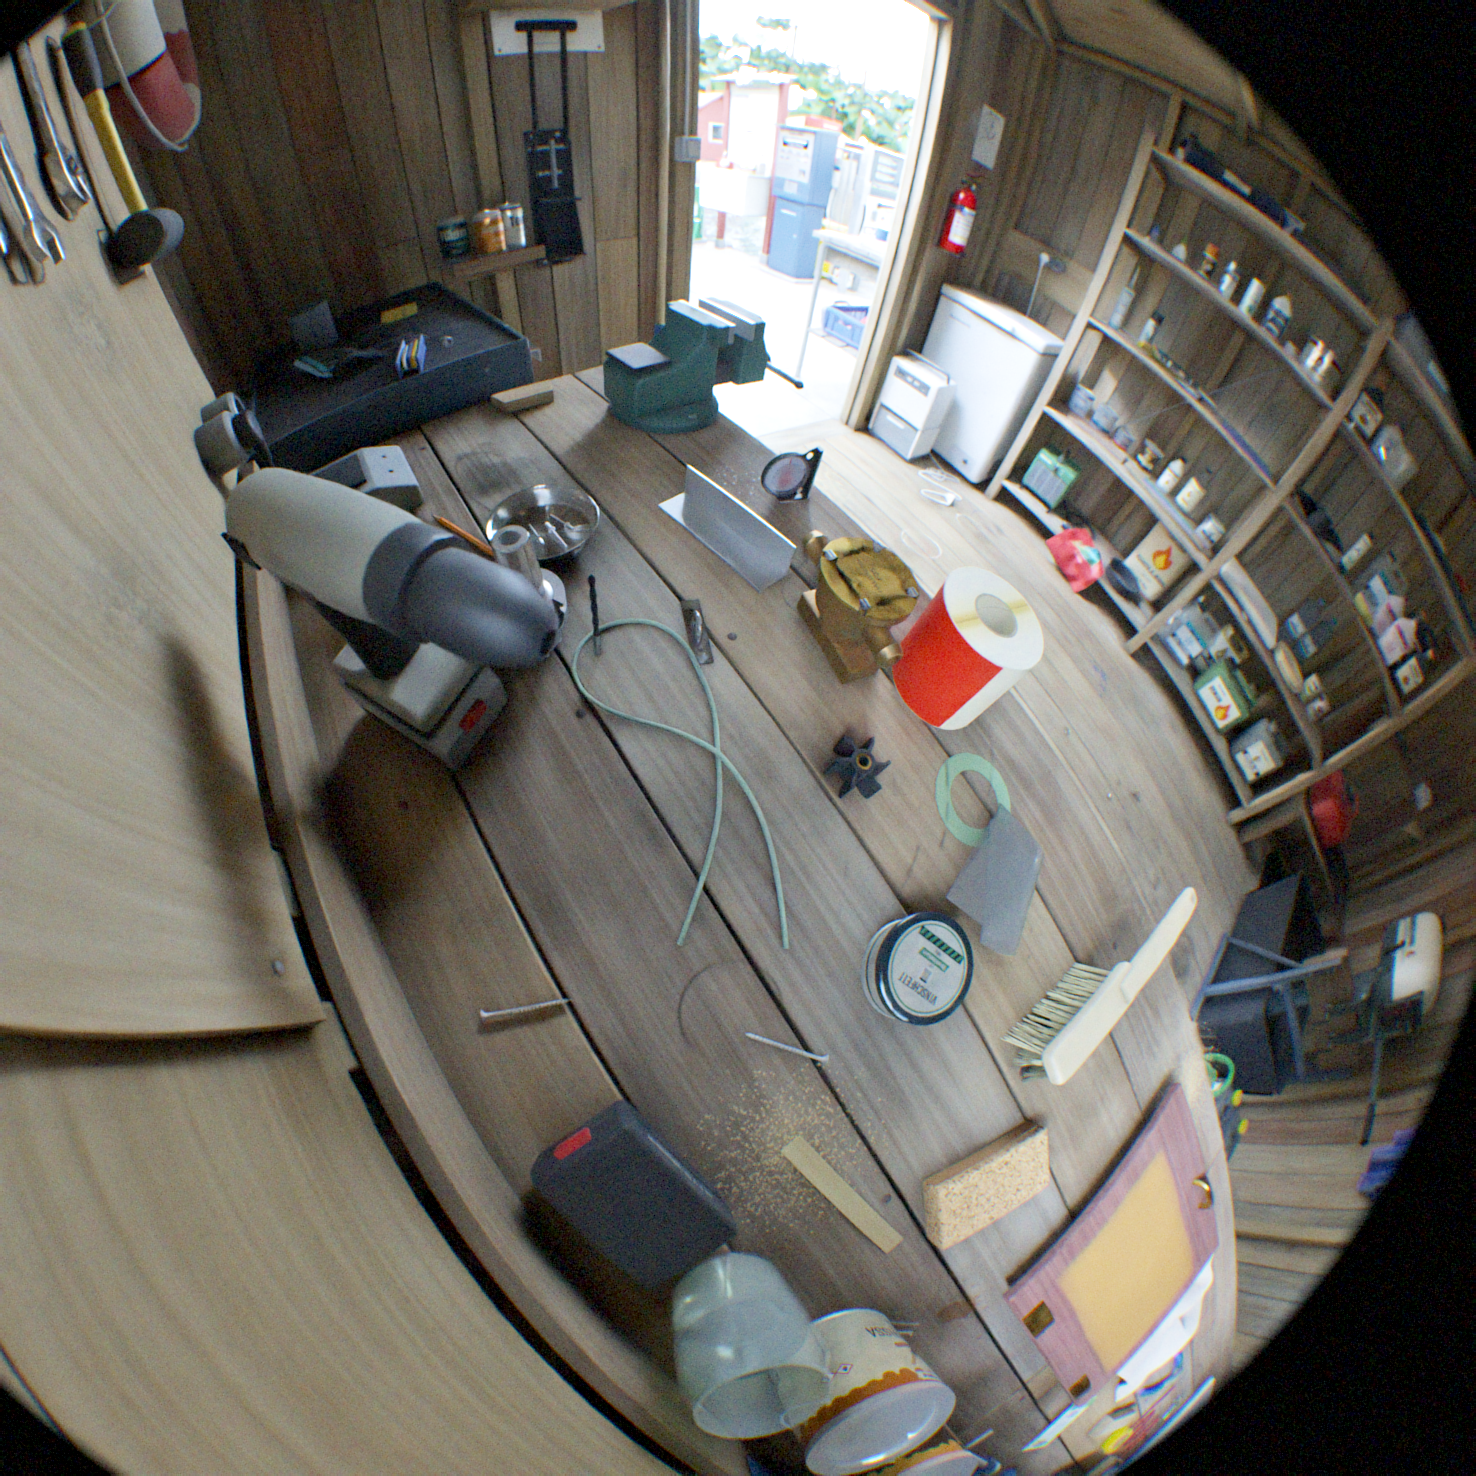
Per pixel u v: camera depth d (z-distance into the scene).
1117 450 1.204
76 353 0.137
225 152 0.334
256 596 0.390
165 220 0.165
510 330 0.618
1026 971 0.293
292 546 0.205
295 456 0.557
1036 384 1.325
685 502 0.510
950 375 1.603
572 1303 0.181
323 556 0.199
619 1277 0.214
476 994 0.313
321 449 0.573
